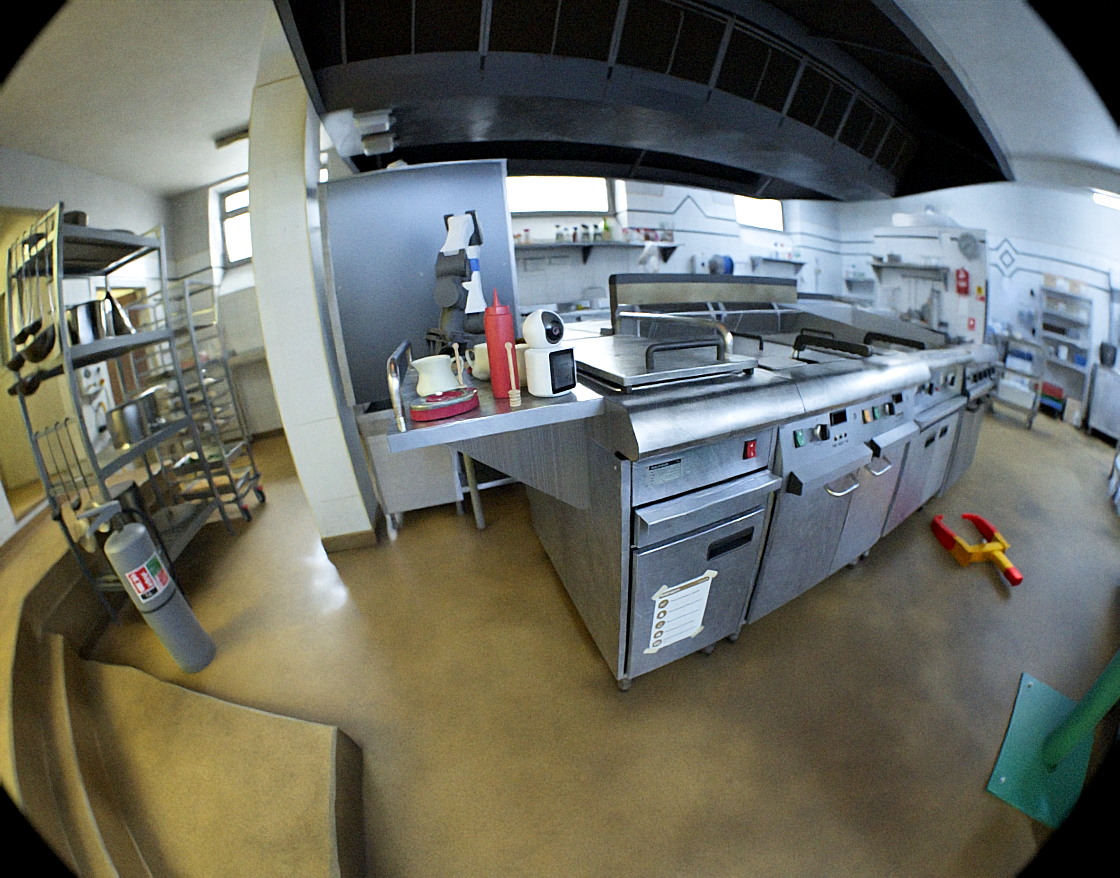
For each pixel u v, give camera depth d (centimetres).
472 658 114.7
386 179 135.1
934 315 254.4
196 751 51.6
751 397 65.1
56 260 52.1
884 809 37.4
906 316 293.5
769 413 65.0
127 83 63.2
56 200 81.9
